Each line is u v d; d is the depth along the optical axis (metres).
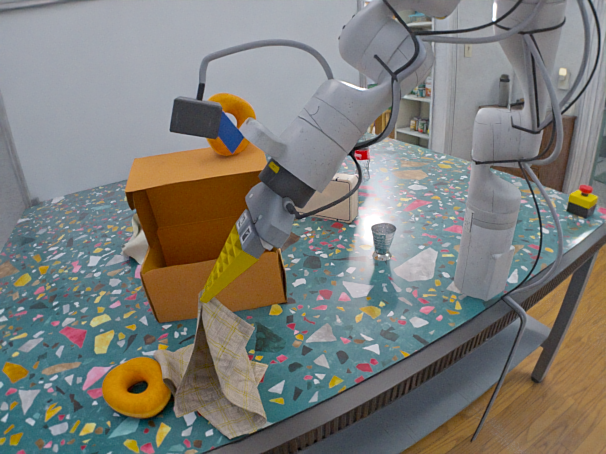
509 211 0.527
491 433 1.036
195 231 0.723
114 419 0.420
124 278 0.744
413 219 0.913
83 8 1.090
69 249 0.883
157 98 1.362
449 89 2.170
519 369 1.265
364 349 0.527
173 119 0.311
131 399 0.412
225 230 0.736
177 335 0.577
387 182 1.171
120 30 1.189
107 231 0.971
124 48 1.224
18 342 0.550
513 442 0.985
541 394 1.133
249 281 0.609
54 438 0.381
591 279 1.705
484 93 2.356
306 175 0.361
